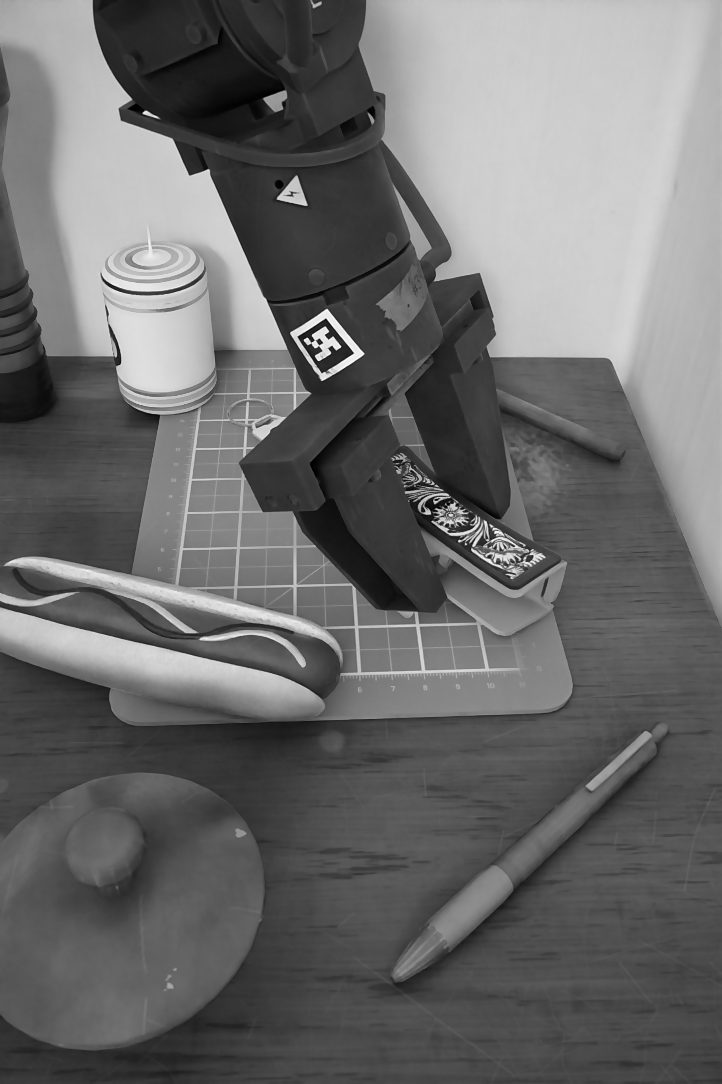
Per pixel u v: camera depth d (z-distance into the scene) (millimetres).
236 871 272
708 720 373
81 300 551
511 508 463
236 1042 282
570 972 299
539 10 459
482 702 374
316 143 310
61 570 383
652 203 520
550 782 351
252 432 505
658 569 437
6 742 359
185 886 263
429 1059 279
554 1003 292
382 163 332
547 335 573
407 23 461
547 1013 290
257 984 295
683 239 490
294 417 349
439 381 399
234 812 289
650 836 335
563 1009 291
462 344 390
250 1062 278
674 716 375
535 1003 292
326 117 306
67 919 255
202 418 514
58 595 368
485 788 348
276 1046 281
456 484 429
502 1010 290
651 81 481
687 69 475
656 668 393
